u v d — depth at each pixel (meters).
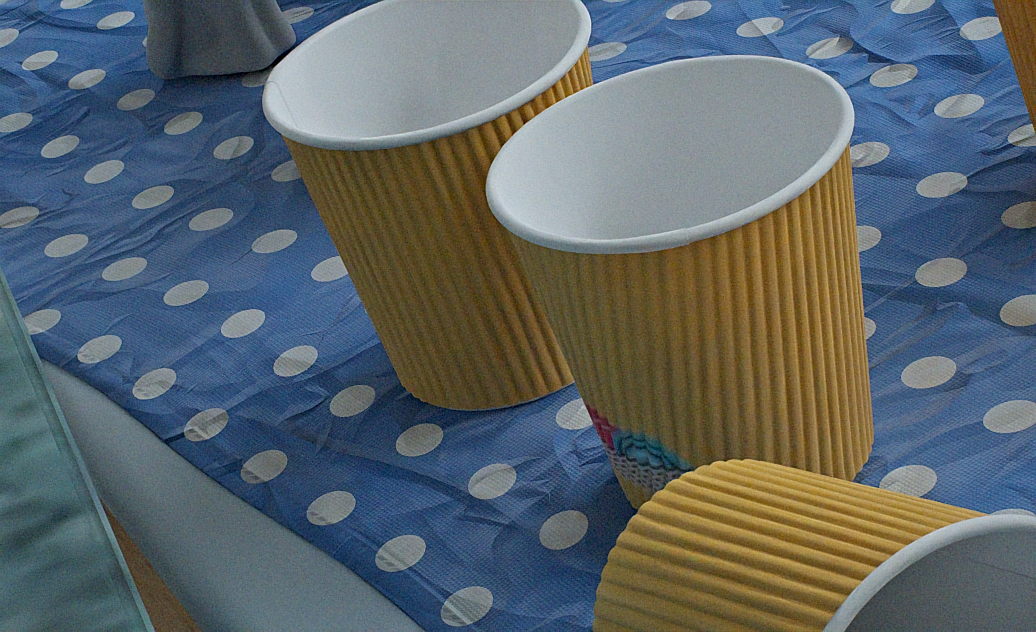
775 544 0.601
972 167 0.867
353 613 0.758
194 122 1.030
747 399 0.716
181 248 0.952
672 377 0.712
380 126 0.845
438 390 0.821
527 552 0.760
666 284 0.694
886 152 0.887
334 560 0.781
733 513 0.622
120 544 2.437
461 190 0.774
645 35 0.997
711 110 0.760
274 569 0.784
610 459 0.757
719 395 0.715
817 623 0.572
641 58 0.983
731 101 0.757
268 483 0.819
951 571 0.643
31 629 0.517
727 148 0.764
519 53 0.836
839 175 0.707
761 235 0.692
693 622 0.608
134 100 1.058
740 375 0.711
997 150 0.871
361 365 0.860
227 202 0.971
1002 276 0.813
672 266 0.691
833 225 0.710
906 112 0.905
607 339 0.712
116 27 1.119
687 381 0.713
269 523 0.804
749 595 0.595
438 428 0.821
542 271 0.713
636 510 0.763
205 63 1.050
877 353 0.796
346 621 0.756
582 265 0.698
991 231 0.834
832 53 0.951
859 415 0.744
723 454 0.726
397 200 0.778
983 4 0.953
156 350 0.899
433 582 0.759
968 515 0.588
